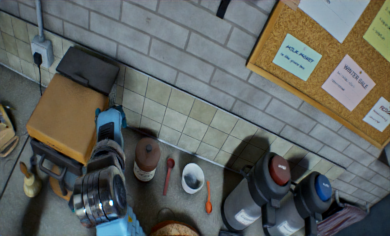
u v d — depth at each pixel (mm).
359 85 701
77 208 284
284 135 952
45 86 994
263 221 749
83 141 582
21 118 870
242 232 997
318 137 925
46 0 712
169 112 965
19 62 922
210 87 858
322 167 1036
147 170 884
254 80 804
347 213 1149
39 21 735
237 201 888
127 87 914
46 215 734
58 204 774
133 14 717
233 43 728
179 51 782
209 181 1077
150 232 862
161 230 824
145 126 1049
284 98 829
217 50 755
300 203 827
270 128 940
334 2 557
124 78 886
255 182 786
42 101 588
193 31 725
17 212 687
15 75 955
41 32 769
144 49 798
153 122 1022
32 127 539
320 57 674
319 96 772
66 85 646
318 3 572
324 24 605
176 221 866
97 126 421
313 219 796
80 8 723
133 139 1045
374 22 553
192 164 1002
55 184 765
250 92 841
